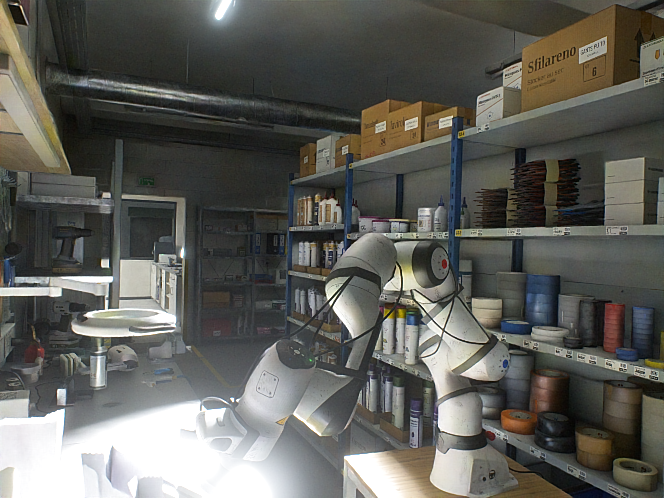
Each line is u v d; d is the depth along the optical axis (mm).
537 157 2200
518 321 1926
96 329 890
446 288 1166
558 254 2090
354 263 978
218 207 6976
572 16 3079
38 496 855
